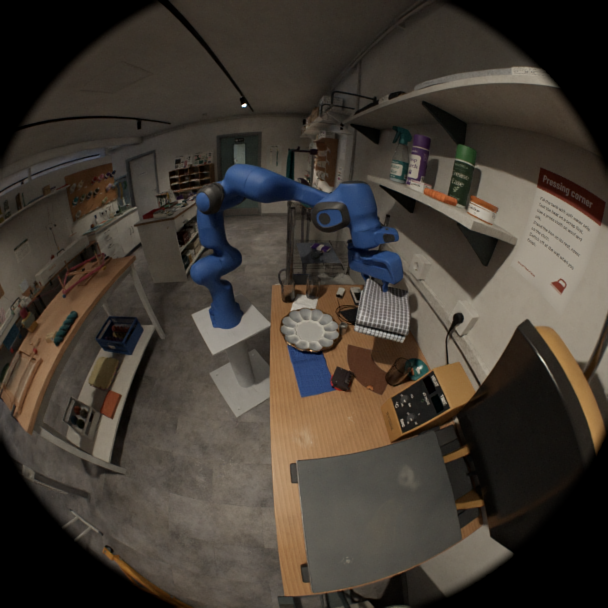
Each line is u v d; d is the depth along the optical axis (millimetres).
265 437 1147
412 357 763
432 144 569
